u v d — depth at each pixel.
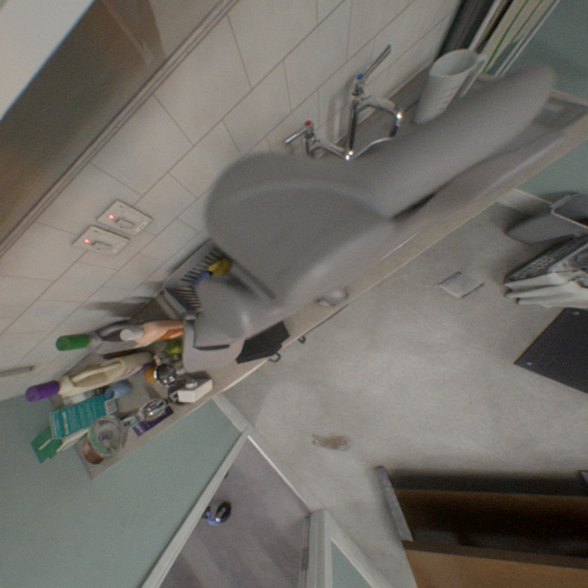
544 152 0.120
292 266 0.057
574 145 0.460
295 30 0.336
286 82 0.396
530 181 1.043
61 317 0.571
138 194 0.410
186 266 0.575
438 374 1.201
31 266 0.405
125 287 0.624
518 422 1.074
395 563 1.144
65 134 0.287
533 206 1.122
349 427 1.299
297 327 0.588
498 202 1.228
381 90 0.561
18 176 0.295
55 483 0.671
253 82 0.363
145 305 0.765
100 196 0.373
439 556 0.769
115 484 0.762
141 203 0.429
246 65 0.337
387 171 0.070
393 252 0.540
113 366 0.587
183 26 0.268
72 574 0.556
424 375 1.220
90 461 0.714
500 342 1.139
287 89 0.409
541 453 1.034
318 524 1.203
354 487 1.248
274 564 1.319
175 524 0.777
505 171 0.129
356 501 1.235
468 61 0.450
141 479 0.824
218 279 0.102
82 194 0.354
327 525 1.190
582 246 0.897
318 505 1.291
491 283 1.185
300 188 0.057
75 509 0.653
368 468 1.240
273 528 1.349
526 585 0.696
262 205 0.058
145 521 0.732
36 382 0.783
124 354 0.708
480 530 0.946
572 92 0.735
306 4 0.316
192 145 0.392
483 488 1.080
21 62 0.132
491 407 1.113
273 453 1.412
